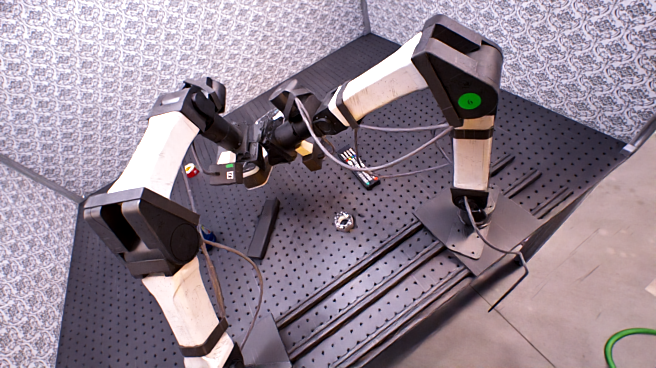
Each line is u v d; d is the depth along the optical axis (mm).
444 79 331
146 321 727
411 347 1208
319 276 672
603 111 667
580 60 648
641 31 531
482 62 333
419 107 932
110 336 729
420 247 647
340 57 1276
